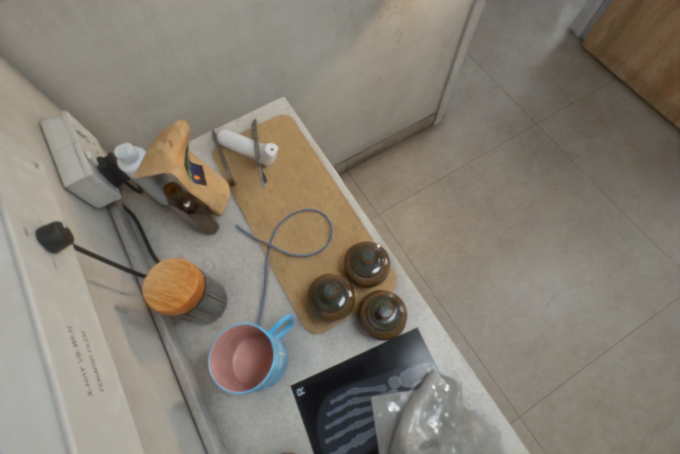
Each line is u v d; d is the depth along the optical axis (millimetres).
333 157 1549
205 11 766
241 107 1039
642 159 1722
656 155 1730
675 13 1578
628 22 1737
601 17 1824
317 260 716
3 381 224
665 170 1700
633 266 1533
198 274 560
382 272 662
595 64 1937
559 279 1513
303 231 738
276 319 678
